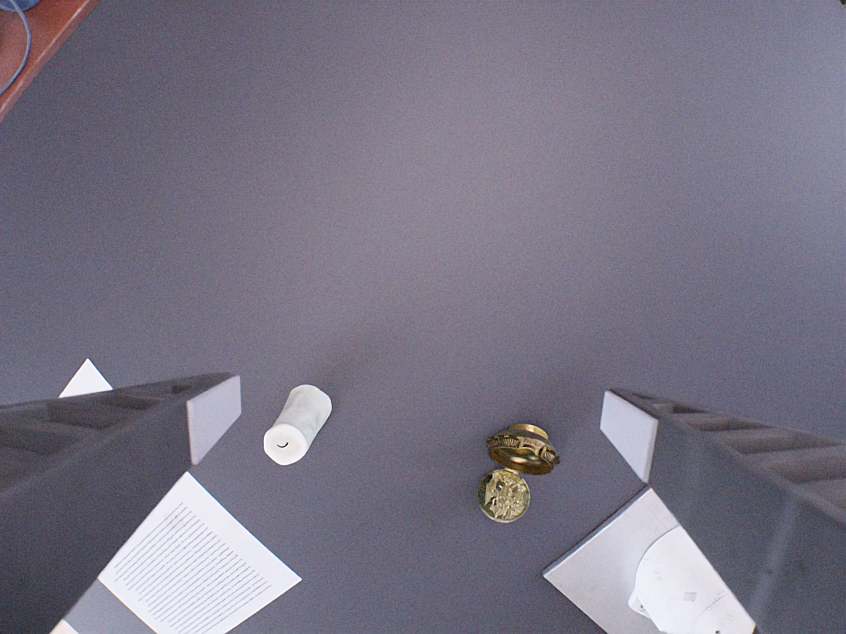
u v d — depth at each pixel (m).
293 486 0.607
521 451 0.591
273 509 0.612
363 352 0.584
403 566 0.621
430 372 0.586
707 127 0.543
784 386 0.586
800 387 0.586
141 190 0.560
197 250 0.570
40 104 0.544
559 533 0.613
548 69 0.538
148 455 0.063
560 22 0.530
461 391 0.589
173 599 0.637
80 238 0.568
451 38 0.535
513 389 0.588
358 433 0.597
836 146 0.540
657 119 0.544
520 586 0.625
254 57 0.539
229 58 0.539
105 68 0.539
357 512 0.611
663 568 0.563
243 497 0.611
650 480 0.077
